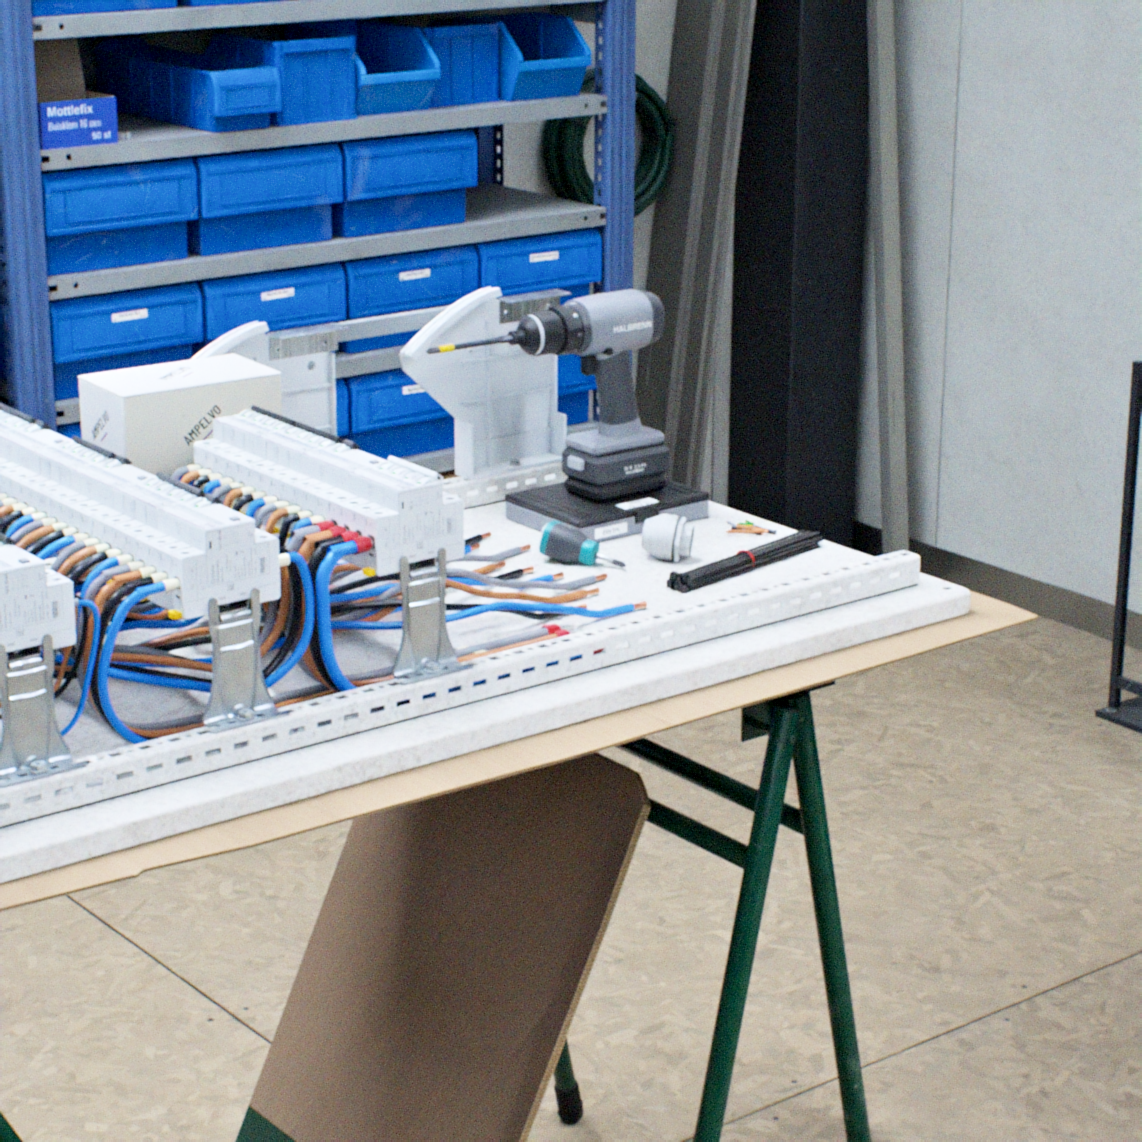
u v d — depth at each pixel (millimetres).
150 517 1985
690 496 2580
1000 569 4955
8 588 1829
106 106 3650
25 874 1814
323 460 2108
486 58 4093
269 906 3652
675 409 4916
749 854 2340
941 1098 3137
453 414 2619
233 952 3511
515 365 2654
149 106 3894
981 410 4919
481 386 2633
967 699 4462
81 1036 3280
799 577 2318
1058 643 4745
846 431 5124
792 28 4805
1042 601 4882
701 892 3702
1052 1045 3267
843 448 5131
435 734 2023
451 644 2088
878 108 4811
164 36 4176
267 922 3602
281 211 3895
